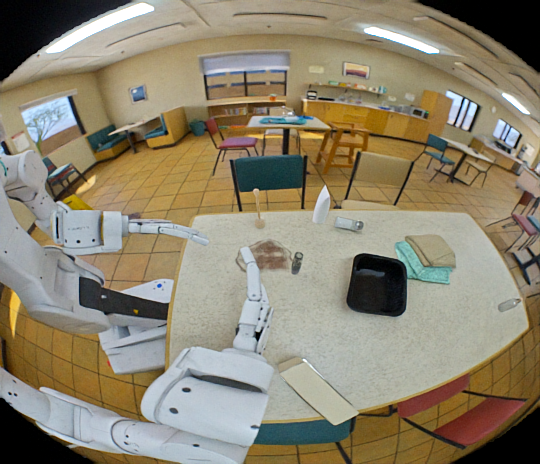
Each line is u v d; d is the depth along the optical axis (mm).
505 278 434
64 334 824
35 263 207
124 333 732
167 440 57
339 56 2067
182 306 431
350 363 331
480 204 1982
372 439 399
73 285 324
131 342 598
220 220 638
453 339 330
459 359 281
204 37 1399
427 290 446
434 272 464
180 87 2633
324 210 559
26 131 911
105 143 3056
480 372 584
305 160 878
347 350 354
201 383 122
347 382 297
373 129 3490
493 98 1769
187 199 1889
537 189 2184
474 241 568
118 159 3078
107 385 625
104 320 346
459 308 392
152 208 1810
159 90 2573
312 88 2965
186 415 77
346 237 584
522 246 1290
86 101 1857
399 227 616
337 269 507
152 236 1540
